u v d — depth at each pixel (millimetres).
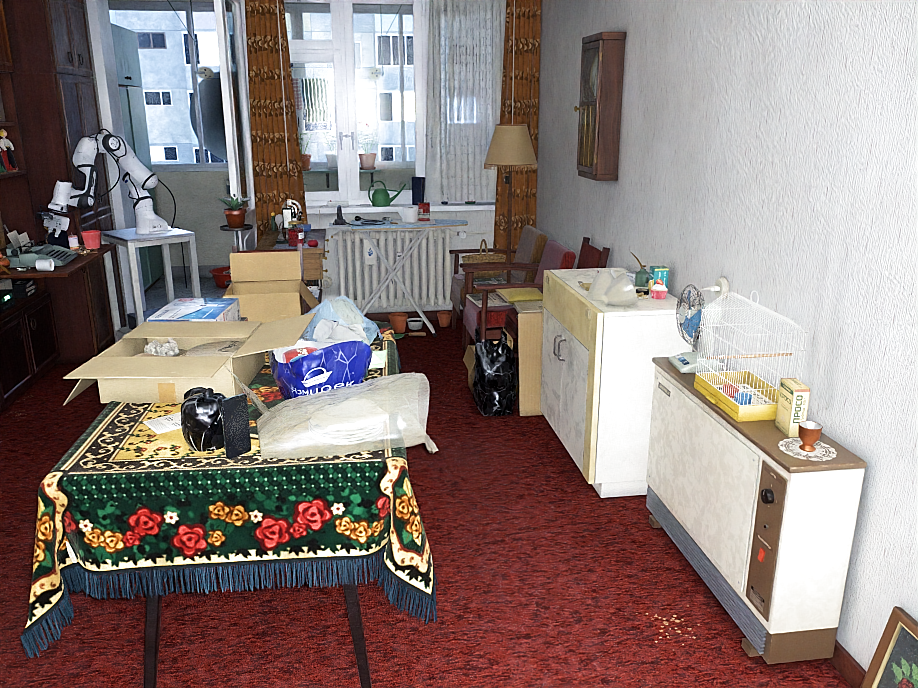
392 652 2303
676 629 2401
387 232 5604
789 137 2371
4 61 4274
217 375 2173
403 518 1805
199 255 7358
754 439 2186
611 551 2824
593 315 3016
